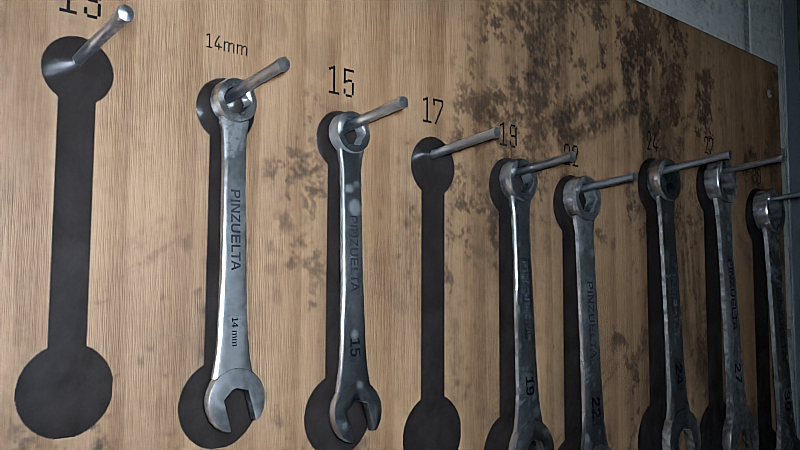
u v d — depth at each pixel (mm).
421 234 499
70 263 350
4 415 329
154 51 384
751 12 910
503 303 549
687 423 663
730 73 814
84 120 358
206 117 400
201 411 389
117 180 367
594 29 647
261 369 414
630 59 682
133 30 377
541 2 600
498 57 561
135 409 367
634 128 680
